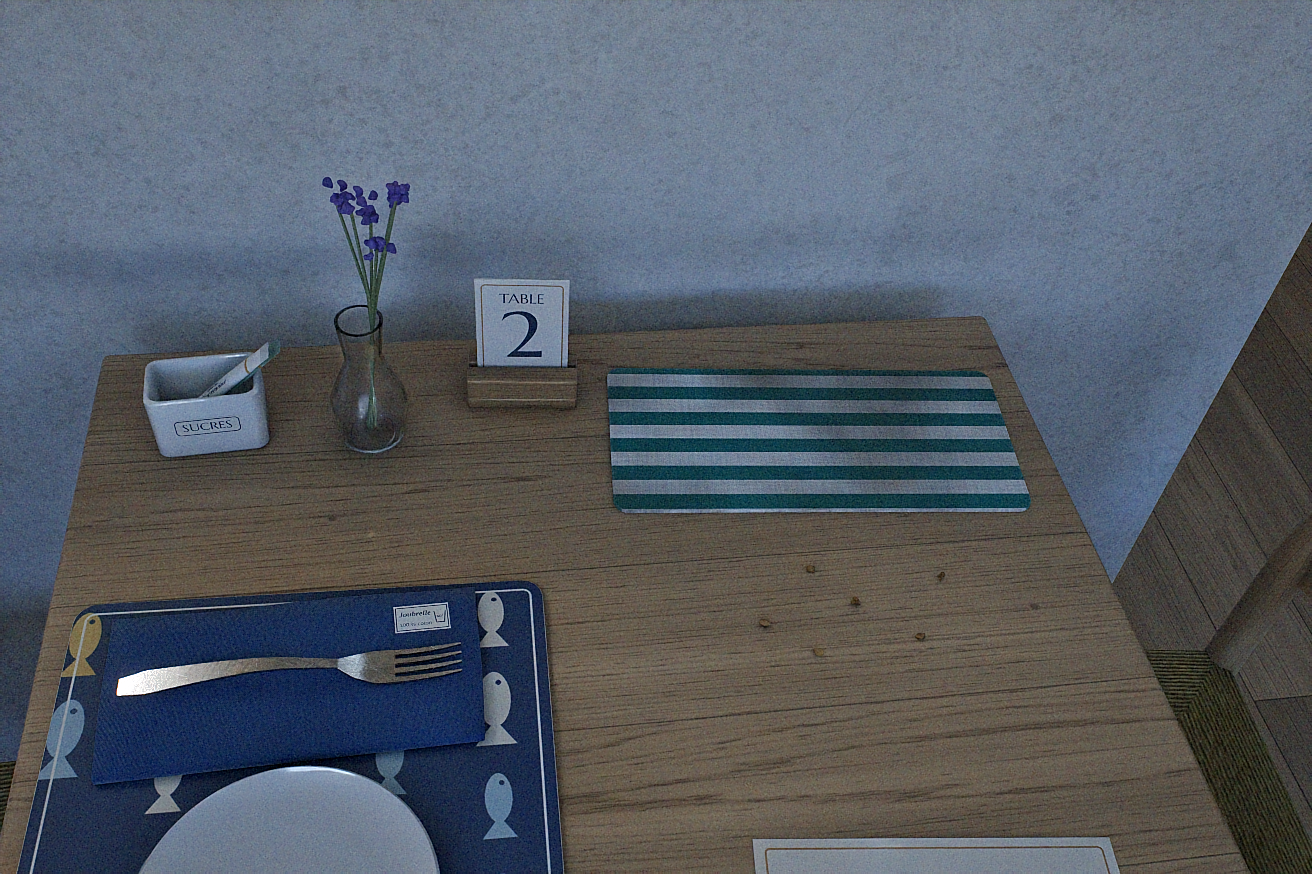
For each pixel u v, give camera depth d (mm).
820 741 777
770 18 900
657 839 726
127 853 694
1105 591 873
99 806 712
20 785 721
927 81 957
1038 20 933
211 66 865
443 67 890
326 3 844
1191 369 1243
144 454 894
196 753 730
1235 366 2170
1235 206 1095
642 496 897
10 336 1006
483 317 910
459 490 892
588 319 1081
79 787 718
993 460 946
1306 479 1998
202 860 686
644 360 997
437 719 757
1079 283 1135
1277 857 1063
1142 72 980
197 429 876
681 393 970
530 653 800
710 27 898
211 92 879
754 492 907
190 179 926
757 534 885
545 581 844
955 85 963
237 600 812
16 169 900
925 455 944
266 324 1034
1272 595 1114
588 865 713
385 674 772
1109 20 942
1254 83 1003
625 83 921
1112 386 1245
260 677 767
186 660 772
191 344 1038
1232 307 1187
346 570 839
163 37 845
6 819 708
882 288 1105
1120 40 956
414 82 896
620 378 977
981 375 1009
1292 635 1787
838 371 1000
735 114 954
